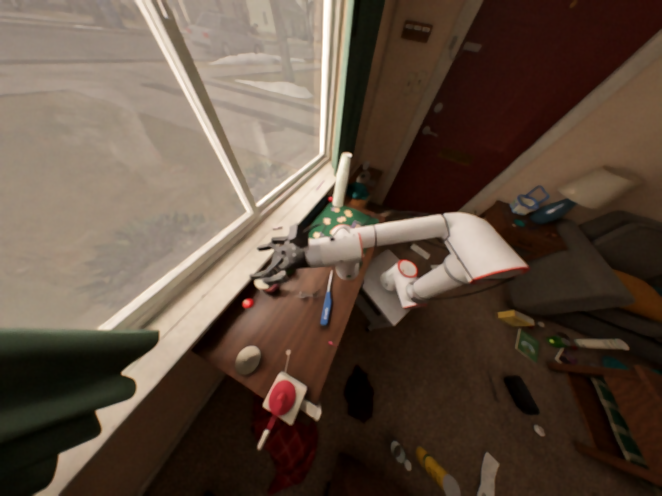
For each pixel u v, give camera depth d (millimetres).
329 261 349
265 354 542
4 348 206
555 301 1190
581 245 1211
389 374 1077
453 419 983
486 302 1499
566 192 1157
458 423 975
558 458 939
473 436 949
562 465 924
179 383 629
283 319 612
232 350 537
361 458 845
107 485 517
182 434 798
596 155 1101
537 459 926
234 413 883
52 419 243
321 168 1166
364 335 1200
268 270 366
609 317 1140
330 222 956
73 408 265
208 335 553
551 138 1117
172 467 757
